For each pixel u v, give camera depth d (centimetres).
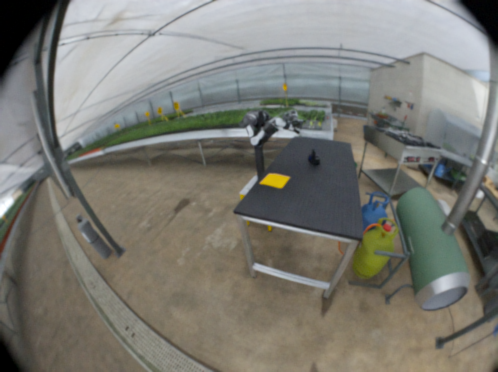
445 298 58.3
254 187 116.0
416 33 91.2
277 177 123.0
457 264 53.9
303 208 94.5
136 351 89.9
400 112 308.3
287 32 236.7
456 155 167.5
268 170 133.9
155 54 230.0
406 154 155.3
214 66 557.1
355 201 94.7
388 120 299.6
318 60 541.1
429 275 67.8
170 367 84.6
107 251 172.3
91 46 79.7
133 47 153.6
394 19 86.2
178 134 292.3
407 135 189.7
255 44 323.0
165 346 98.4
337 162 137.7
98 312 111.5
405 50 179.3
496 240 62.5
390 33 134.1
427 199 103.0
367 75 539.3
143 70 307.6
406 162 162.3
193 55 330.8
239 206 101.2
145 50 188.3
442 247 68.8
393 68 289.7
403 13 62.3
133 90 517.7
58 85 102.4
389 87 352.8
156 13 89.6
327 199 98.7
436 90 162.9
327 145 172.7
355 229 77.9
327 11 126.6
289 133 222.9
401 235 105.3
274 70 693.6
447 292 55.3
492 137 25.1
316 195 102.8
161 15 98.3
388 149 178.5
